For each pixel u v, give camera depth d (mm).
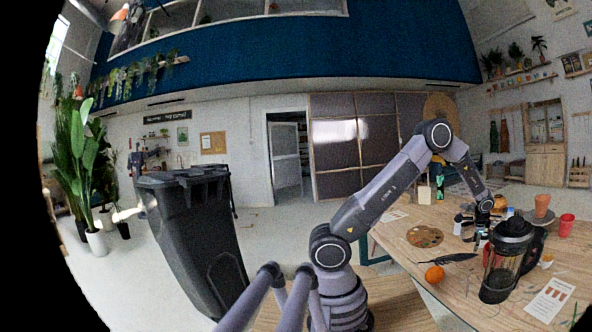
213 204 1078
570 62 1653
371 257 2000
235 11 4249
